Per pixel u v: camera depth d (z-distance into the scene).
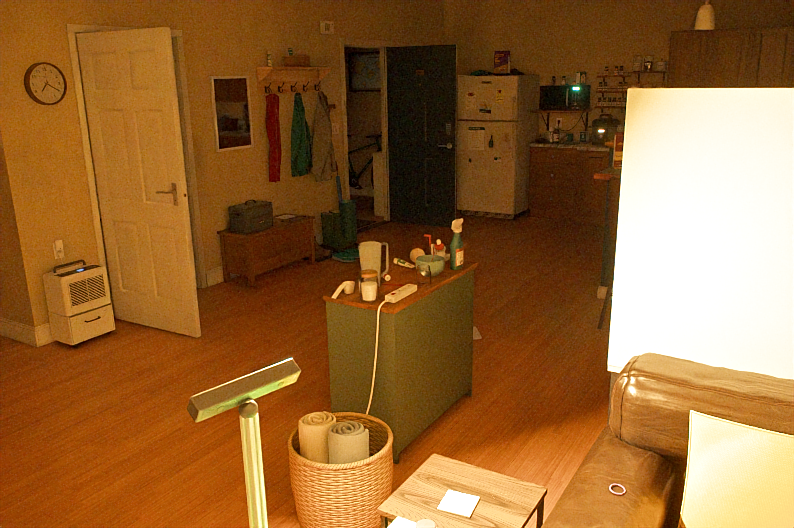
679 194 2.083
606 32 7.717
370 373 3.057
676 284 2.154
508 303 5.246
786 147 1.905
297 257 6.244
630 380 1.940
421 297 3.090
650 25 7.456
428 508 1.960
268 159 6.251
